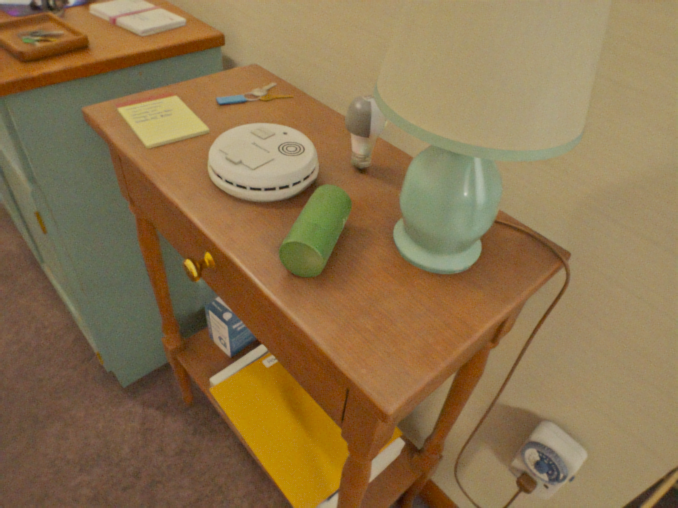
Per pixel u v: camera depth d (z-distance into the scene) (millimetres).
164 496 1050
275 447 868
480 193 429
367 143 578
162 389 1237
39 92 721
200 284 1214
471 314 452
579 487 713
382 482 880
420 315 446
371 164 625
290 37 775
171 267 1113
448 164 427
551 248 523
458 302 462
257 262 478
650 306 516
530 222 586
